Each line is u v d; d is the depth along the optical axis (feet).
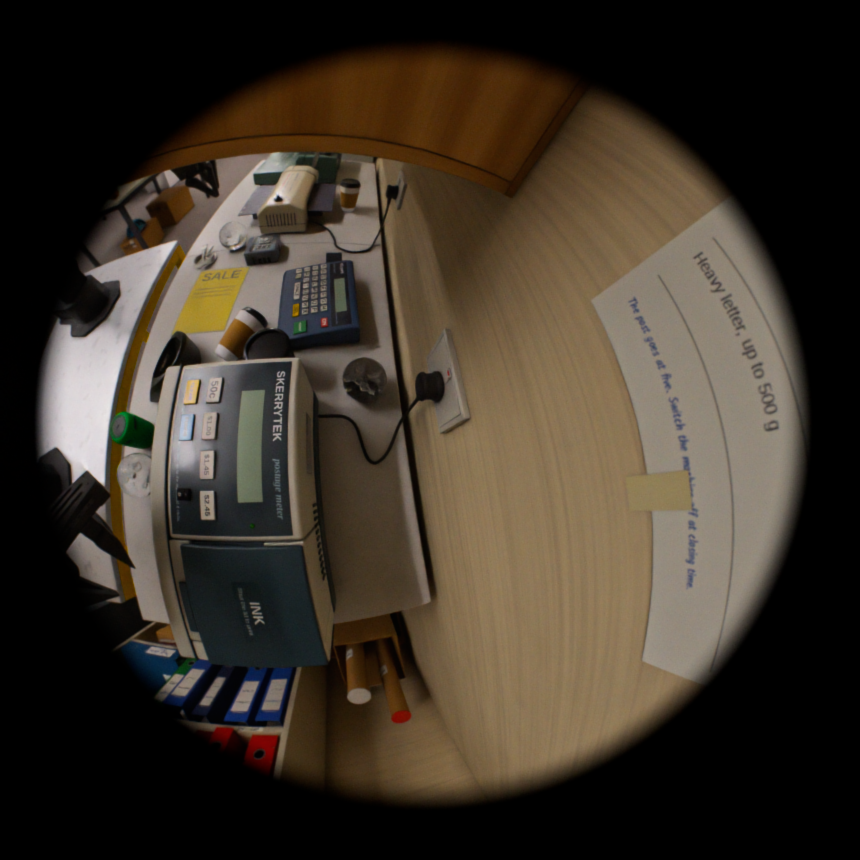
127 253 2.596
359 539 1.148
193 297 1.120
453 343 0.832
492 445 0.665
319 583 0.709
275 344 0.991
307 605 0.545
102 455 0.677
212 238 1.268
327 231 1.658
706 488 0.164
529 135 0.241
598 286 0.296
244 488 0.601
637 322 0.245
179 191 3.050
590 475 0.360
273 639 0.468
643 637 0.198
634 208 0.184
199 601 0.419
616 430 0.308
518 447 0.556
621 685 0.192
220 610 0.438
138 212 3.086
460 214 0.654
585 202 0.255
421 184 0.944
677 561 0.186
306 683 1.451
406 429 1.607
